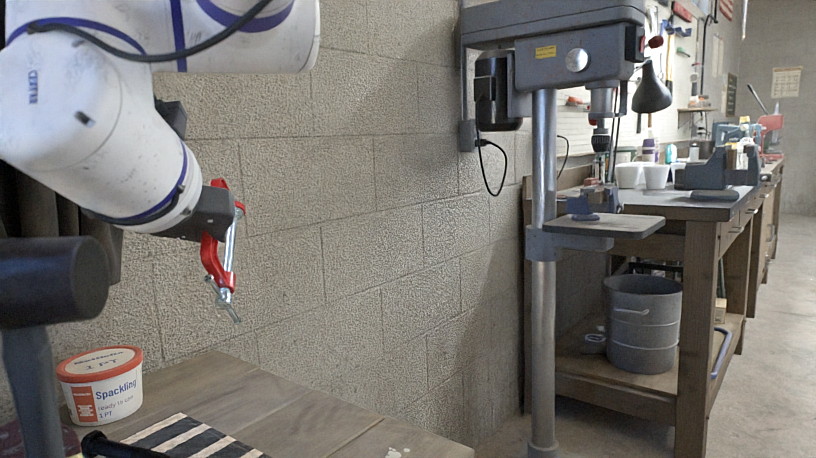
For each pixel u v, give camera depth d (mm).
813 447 1869
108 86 354
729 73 6125
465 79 1662
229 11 404
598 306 2817
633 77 3071
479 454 1905
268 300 1140
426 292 1611
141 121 392
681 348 1756
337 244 1293
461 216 1738
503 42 1545
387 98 1400
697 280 1693
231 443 683
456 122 1672
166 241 950
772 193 3611
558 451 1696
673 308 1953
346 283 1329
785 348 2703
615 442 1946
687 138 4435
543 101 1492
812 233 5492
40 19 378
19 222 751
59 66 354
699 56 4708
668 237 1749
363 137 1340
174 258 965
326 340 1288
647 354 1987
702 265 1677
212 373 906
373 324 1425
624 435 1988
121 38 403
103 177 384
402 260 1504
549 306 1596
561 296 2499
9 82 351
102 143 361
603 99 1398
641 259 3483
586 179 2334
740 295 2600
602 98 1398
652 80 2112
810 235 5398
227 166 1036
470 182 1767
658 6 3389
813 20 6250
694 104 3974
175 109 546
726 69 6010
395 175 1451
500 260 1980
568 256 2534
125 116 371
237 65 479
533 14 1413
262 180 1104
